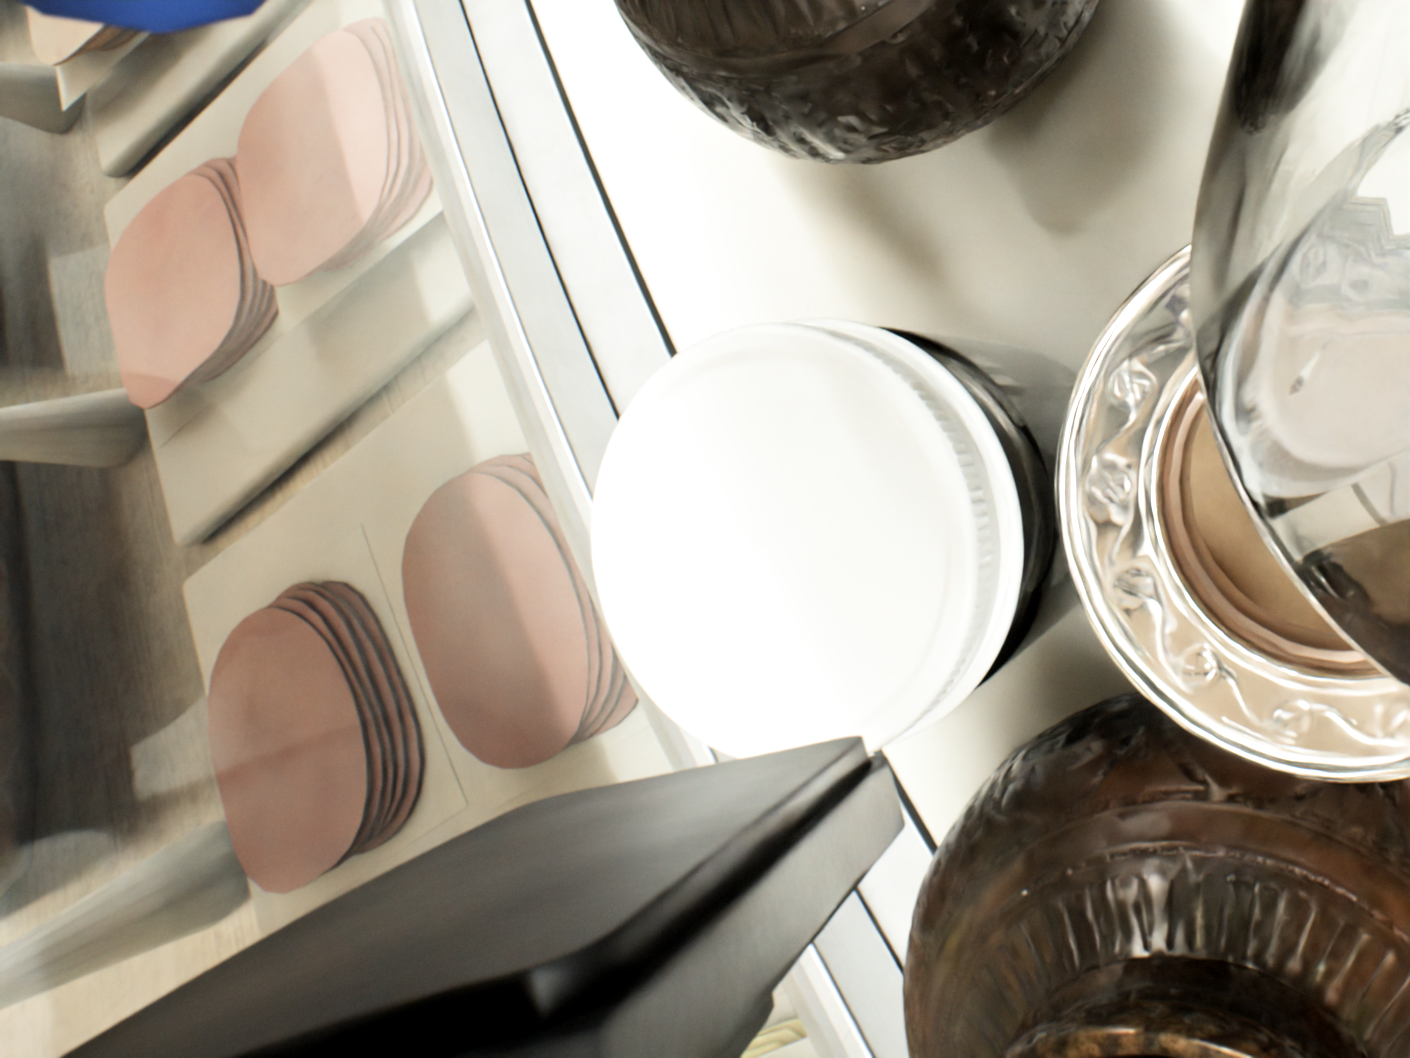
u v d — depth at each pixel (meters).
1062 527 0.156
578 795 0.063
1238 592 0.162
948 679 0.134
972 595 0.135
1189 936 0.136
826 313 0.289
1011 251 0.278
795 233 0.297
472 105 0.323
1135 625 0.151
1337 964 0.132
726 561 0.146
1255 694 0.144
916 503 0.141
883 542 0.141
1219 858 0.144
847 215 0.293
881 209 0.291
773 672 0.141
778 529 0.145
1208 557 0.163
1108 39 0.284
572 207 0.321
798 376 0.150
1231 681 0.145
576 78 0.332
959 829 0.171
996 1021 0.141
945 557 0.138
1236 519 0.215
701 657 0.144
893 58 0.191
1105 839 0.151
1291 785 0.153
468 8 0.355
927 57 0.194
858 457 0.144
